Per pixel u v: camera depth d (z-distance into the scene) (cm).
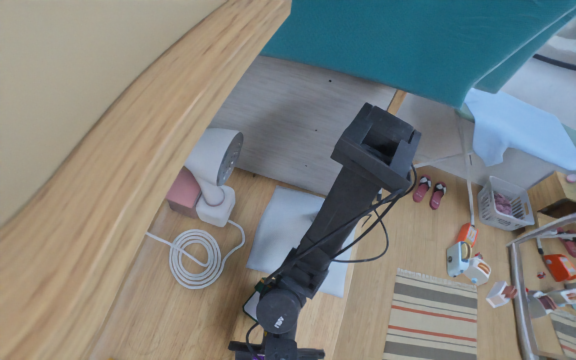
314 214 69.9
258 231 67.5
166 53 10.2
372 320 143.9
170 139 8.0
